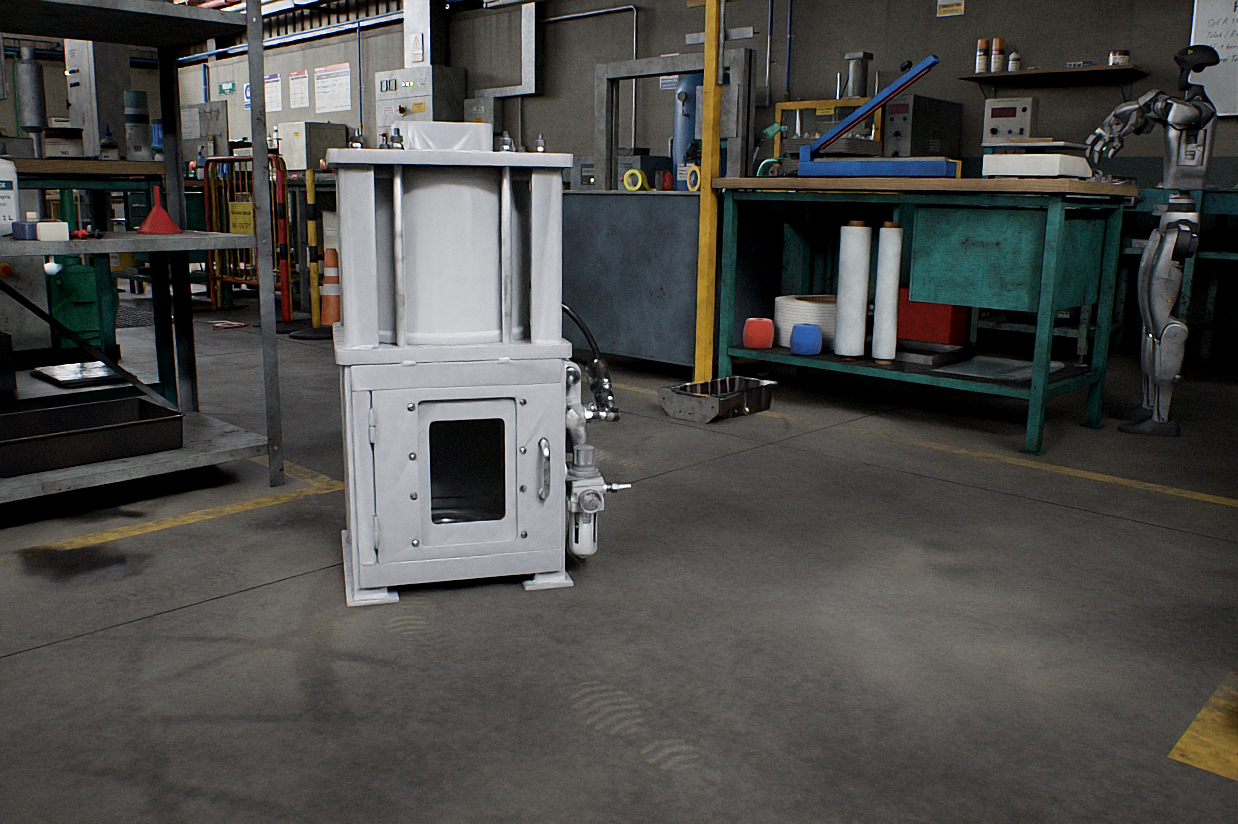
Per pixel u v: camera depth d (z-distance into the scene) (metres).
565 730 1.467
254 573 2.051
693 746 1.429
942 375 3.349
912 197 3.308
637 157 6.913
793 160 3.962
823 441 3.268
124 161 2.792
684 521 2.435
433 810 1.266
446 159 1.782
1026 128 4.887
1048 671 1.669
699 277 3.929
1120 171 5.353
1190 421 3.662
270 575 2.042
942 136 5.735
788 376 4.469
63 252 2.196
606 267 4.332
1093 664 1.695
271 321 2.584
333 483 2.703
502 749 1.412
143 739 1.412
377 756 1.387
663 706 1.542
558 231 1.885
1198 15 4.968
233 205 6.229
